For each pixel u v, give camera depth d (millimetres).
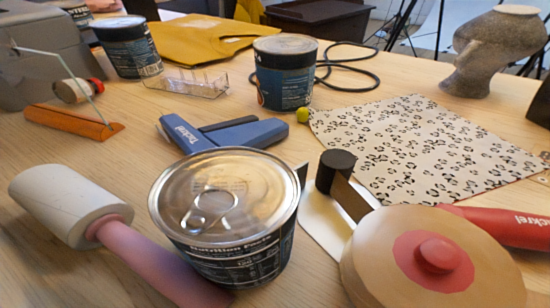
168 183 167
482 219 218
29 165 327
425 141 354
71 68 449
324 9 1925
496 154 332
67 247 242
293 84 372
